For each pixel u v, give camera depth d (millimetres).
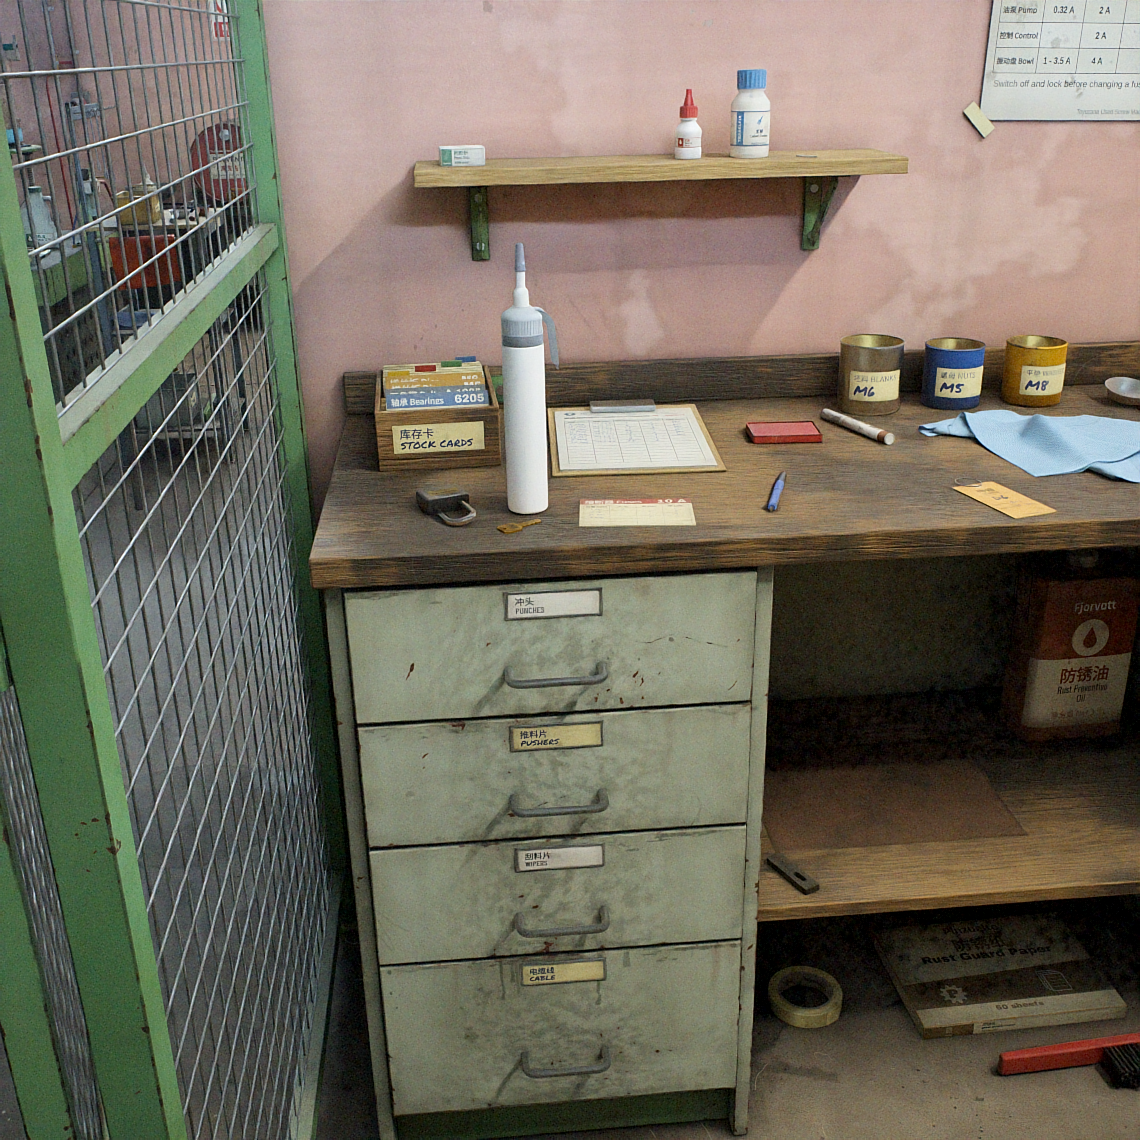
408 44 1627
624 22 1640
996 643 2027
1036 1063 1754
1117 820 1701
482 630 1339
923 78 1699
